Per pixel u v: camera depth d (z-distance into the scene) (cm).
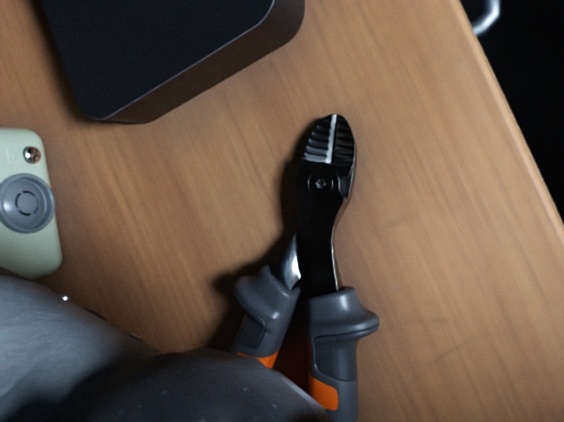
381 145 17.0
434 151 16.3
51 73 23.3
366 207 17.5
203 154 20.2
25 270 22.0
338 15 17.0
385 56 16.5
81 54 18.7
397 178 16.9
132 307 23.1
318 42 17.5
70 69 19.0
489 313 16.2
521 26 89.6
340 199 16.6
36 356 5.0
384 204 17.2
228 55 16.9
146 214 22.0
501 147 15.4
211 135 19.9
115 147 22.2
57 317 5.8
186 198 20.9
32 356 5.0
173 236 21.5
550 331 15.5
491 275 16.0
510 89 91.8
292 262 17.9
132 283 22.9
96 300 24.1
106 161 22.6
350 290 16.9
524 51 89.9
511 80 91.5
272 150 18.8
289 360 19.8
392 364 17.9
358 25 16.8
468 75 15.5
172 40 16.8
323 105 17.7
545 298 15.4
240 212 19.9
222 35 15.9
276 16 15.7
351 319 16.3
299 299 18.1
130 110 18.7
